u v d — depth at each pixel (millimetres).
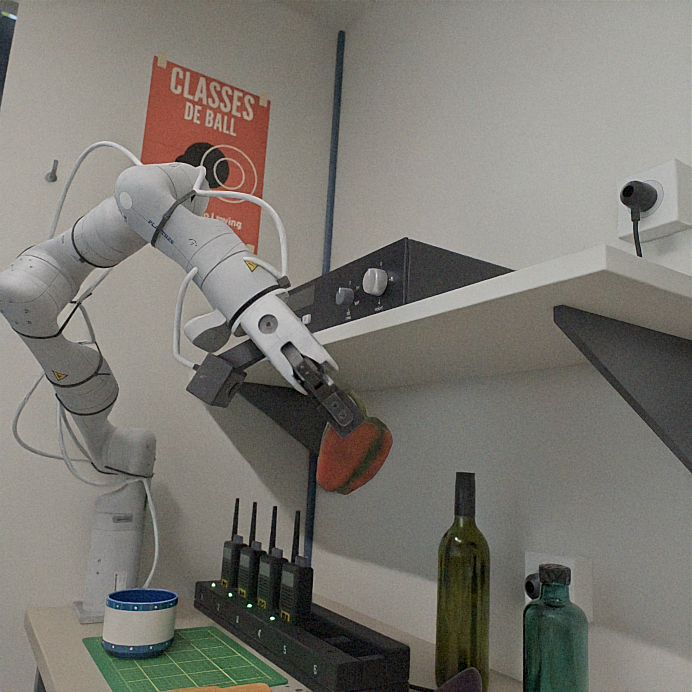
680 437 658
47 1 1309
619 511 804
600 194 903
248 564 1124
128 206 652
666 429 646
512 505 959
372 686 788
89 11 1355
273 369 1109
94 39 1352
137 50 1402
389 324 718
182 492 1328
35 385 996
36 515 1174
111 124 1348
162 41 1438
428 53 1346
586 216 919
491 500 998
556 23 1030
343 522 1361
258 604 1066
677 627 720
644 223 790
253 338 622
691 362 689
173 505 1314
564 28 1013
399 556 1177
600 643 800
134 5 1412
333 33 1716
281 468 1460
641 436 793
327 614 975
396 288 759
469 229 1143
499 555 966
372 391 1339
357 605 1270
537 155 1023
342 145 1632
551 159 995
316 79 1663
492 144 1123
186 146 1435
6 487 1154
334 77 1697
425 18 1377
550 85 1021
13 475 1162
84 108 1322
